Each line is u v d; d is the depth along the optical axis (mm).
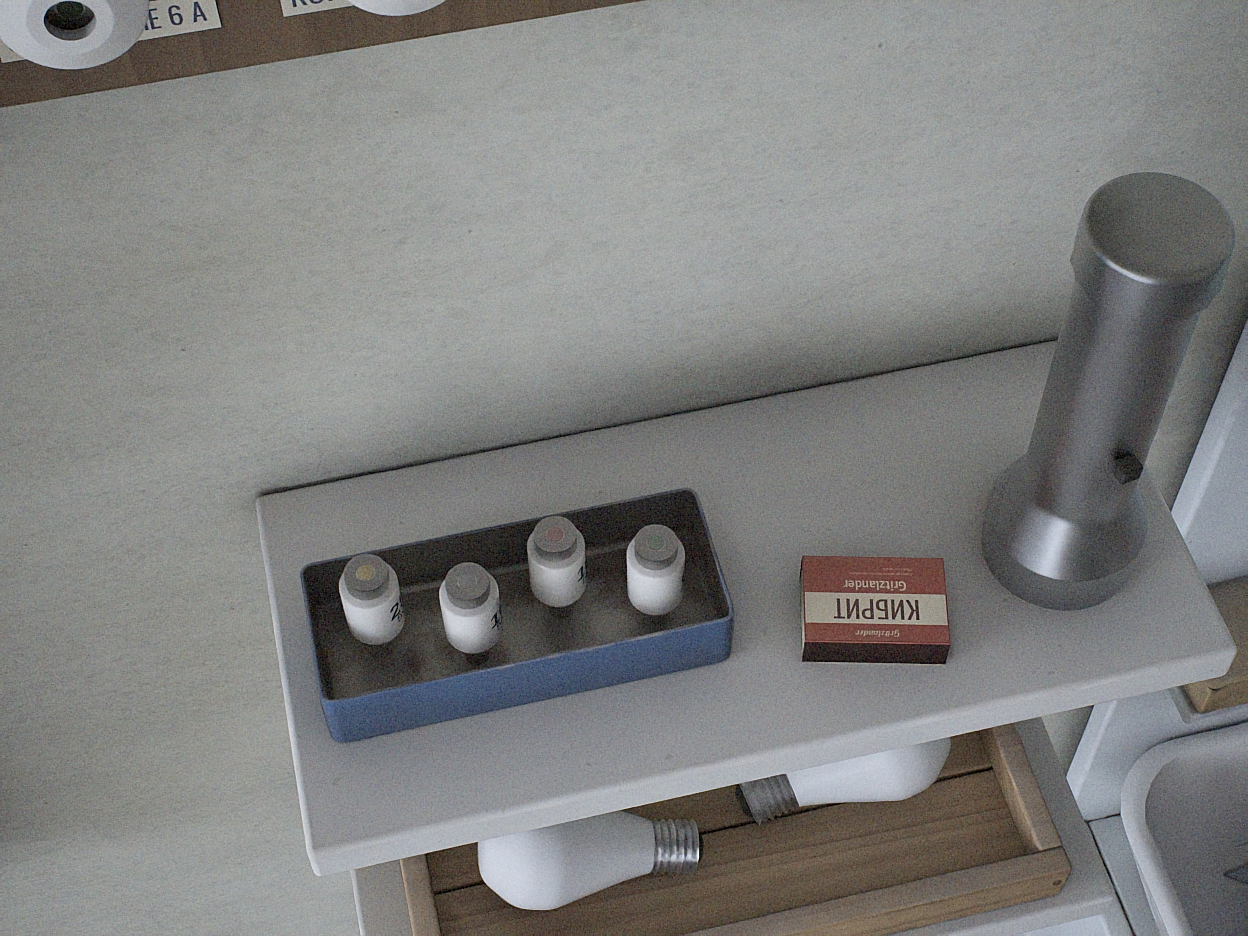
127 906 1016
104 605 790
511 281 688
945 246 730
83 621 796
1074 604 712
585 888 857
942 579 705
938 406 773
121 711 859
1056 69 666
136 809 934
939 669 702
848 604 700
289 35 553
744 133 655
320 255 654
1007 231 732
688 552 728
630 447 763
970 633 710
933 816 908
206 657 840
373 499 749
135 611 799
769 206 688
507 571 724
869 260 726
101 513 740
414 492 751
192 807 946
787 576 726
